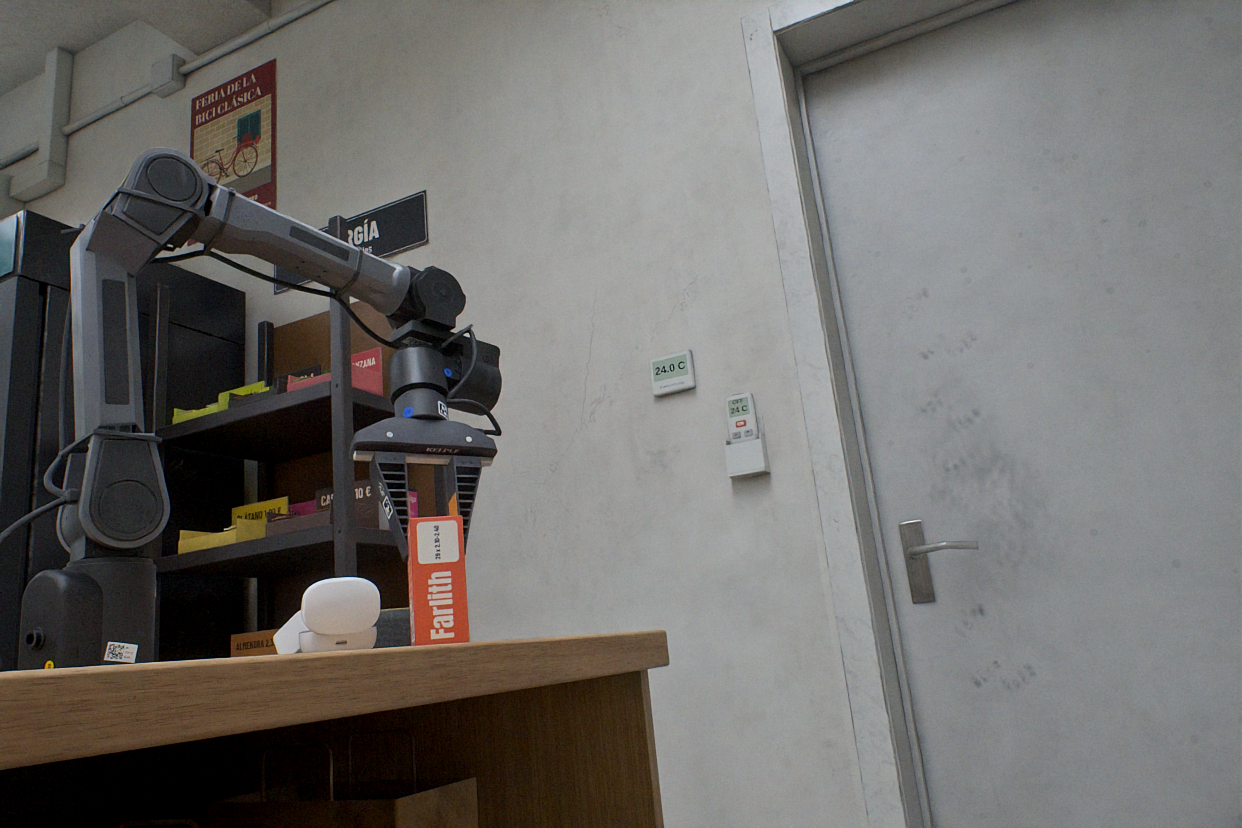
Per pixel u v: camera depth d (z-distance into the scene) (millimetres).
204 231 814
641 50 1980
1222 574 1463
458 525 784
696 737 1636
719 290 1786
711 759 1616
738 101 1848
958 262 1746
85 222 2789
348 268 887
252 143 2500
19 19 2822
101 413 700
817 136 1928
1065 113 1711
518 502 1898
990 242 1727
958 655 1614
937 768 1594
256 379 2318
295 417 1850
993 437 1658
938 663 1626
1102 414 1586
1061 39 1740
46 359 1825
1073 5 1742
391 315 939
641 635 951
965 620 1620
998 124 1763
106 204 754
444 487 1952
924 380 1733
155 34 2817
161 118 2717
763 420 1694
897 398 1749
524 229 2028
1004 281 1702
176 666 455
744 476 1678
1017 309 1682
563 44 2081
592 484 1829
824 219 1853
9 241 1842
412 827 807
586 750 987
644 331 1843
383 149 2274
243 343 2309
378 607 734
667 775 1646
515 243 2032
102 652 653
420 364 908
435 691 632
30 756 383
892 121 1860
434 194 2168
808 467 1640
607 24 2036
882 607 1622
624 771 964
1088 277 1638
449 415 2022
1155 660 1482
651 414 1800
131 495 683
